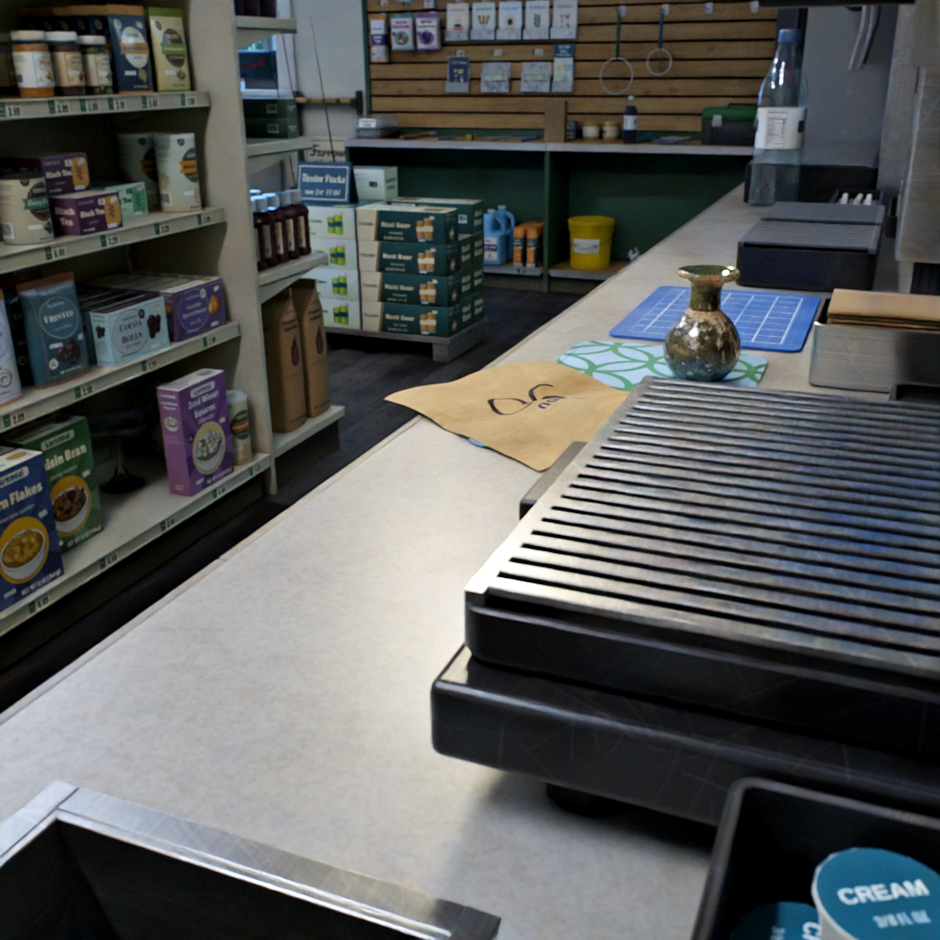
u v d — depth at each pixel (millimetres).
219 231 2685
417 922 304
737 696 309
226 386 2856
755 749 301
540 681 335
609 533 374
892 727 293
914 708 288
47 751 384
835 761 295
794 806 277
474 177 5778
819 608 322
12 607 2067
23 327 2147
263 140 2771
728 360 789
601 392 782
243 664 438
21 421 2089
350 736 391
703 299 786
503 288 5585
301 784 365
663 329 967
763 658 339
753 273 1146
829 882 249
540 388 780
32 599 2096
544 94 5448
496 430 691
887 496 408
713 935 242
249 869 325
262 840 339
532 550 361
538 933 301
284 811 352
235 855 330
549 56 5369
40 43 2250
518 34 5361
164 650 450
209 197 2660
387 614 477
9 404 2098
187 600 491
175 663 440
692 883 319
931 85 1006
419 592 497
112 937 360
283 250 2878
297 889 316
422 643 453
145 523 2441
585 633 322
